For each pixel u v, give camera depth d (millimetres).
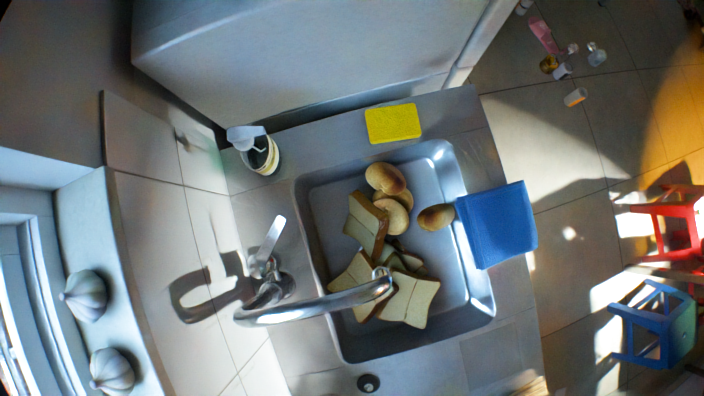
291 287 664
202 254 494
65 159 243
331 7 379
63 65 243
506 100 1509
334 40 464
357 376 661
